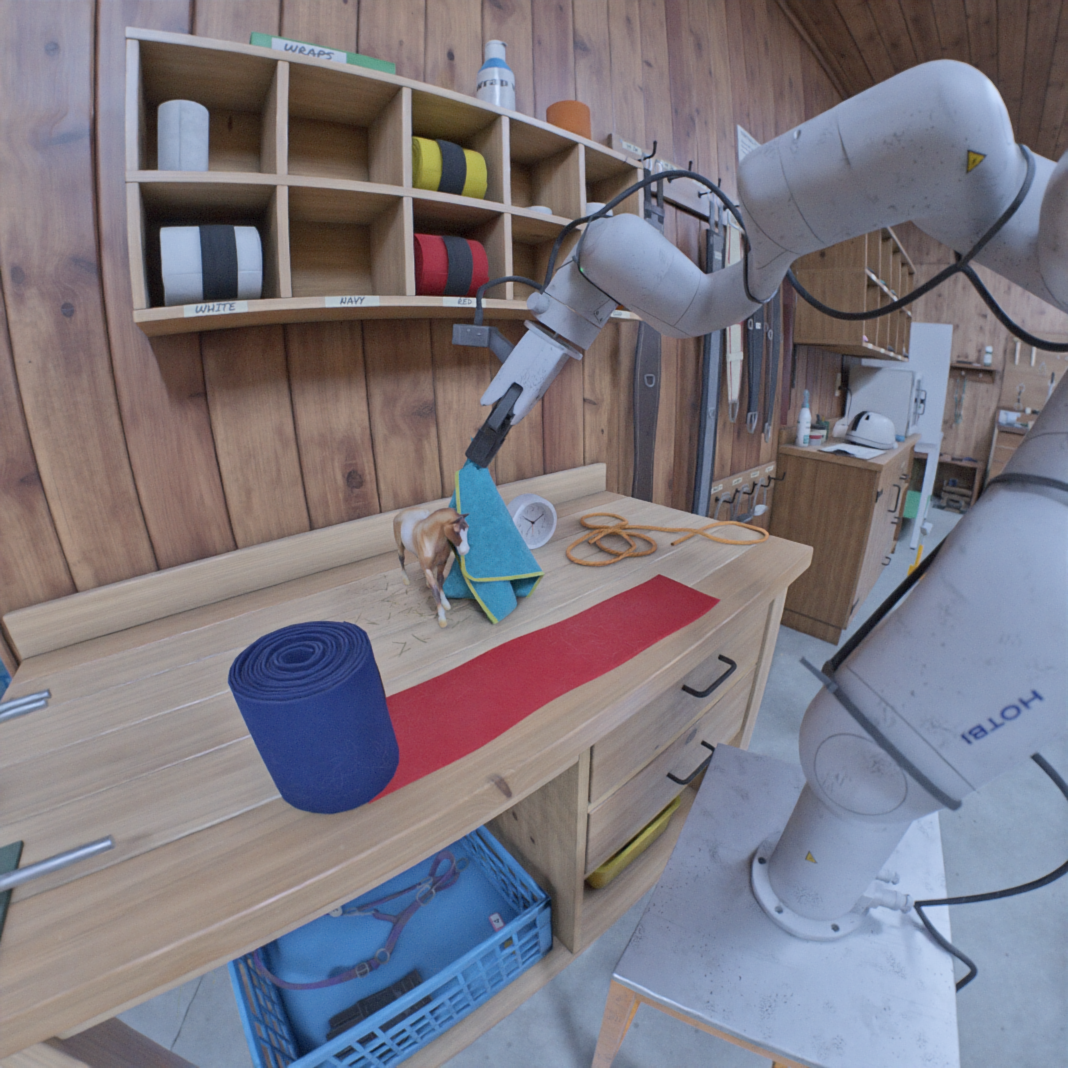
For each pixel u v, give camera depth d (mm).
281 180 435
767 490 1917
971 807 966
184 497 574
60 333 410
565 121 713
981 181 164
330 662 304
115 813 261
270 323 584
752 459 1739
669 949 306
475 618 589
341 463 731
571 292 437
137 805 274
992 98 135
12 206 327
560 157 737
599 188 888
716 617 569
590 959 782
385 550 798
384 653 512
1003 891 231
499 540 567
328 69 419
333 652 313
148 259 431
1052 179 124
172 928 192
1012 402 3263
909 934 272
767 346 1492
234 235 438
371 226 637
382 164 570
